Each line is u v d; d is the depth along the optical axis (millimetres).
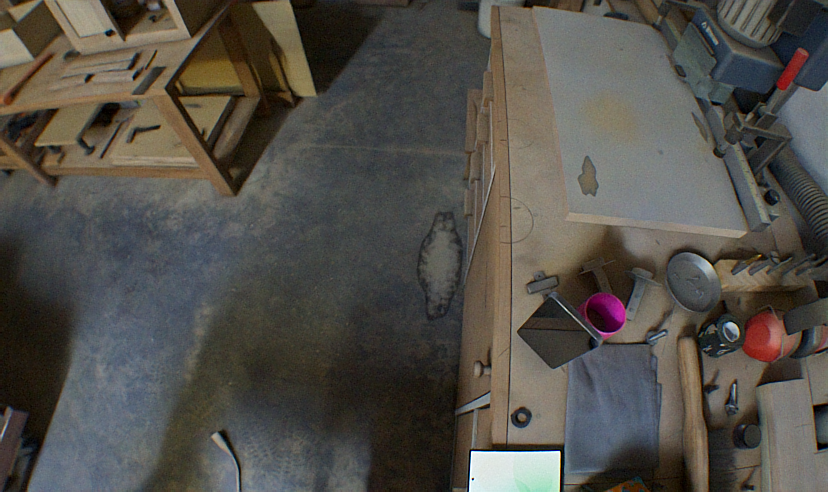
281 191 1730
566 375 504
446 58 2202
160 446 1176
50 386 1248
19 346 1323
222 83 1906
